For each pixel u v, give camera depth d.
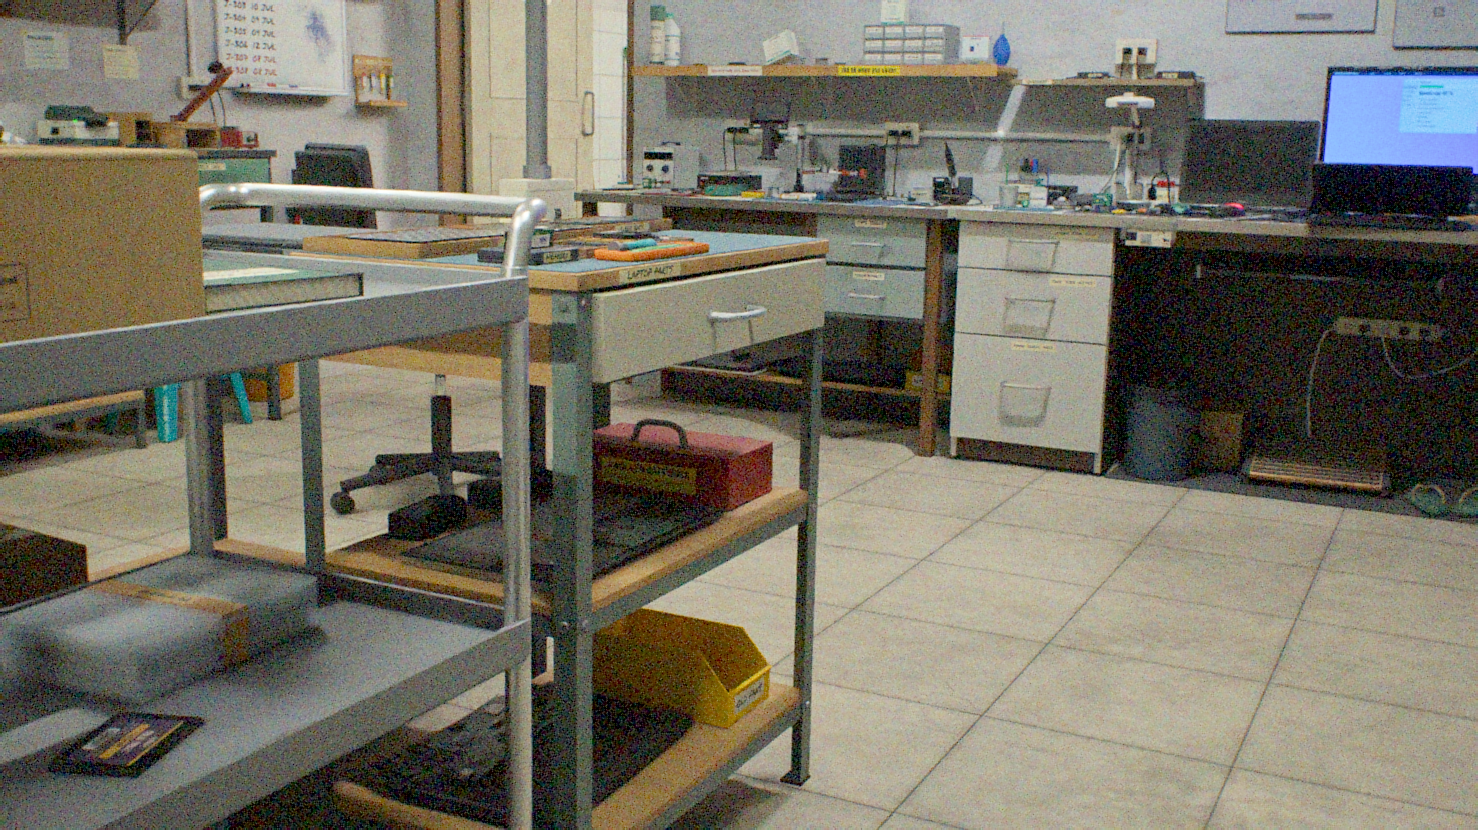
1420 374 4.148
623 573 1.674
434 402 3.652
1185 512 3.760
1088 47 4.506
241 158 4.561
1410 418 4.178
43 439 4.329
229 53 4.908
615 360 1.527
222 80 4.503
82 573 1.996
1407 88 4.028
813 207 4.339
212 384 2.517
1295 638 2.818
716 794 2.103
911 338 4.926
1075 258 4.041
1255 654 2.725
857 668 2.611
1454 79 3.972
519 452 1.321
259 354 1.020
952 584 3.113
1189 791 2.144
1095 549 3.402
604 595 1.593
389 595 1.445
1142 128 4.443
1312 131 4.110
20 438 4.336
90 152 0.997
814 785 2.138
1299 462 4.076
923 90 4.770
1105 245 3.997
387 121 5.656
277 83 5.114
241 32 4.945
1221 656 2.711
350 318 1.099
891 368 4.887
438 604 1.417
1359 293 4.188
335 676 1.261
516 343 1.302
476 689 2.476
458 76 5.730
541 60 2.096
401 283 1.374
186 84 4.742
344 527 3.453
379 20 5.557
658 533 1.778
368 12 5.499
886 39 4.646
